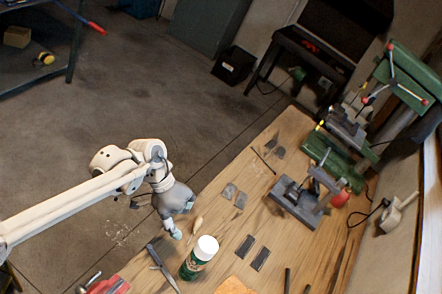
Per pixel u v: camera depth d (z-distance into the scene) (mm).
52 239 2071
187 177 2700
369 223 1593
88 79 3062
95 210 2281
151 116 2999
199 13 3684
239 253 1271
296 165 1701
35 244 2018
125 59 3439
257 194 1483
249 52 4039
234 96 3630
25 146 2407
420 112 1344
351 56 3348
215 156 2944
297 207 1480
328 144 1871
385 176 1820
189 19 3799
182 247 1214
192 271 1077
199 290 1138
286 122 1917
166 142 2859
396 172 1665
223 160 2946
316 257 1383
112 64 3317
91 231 2185
